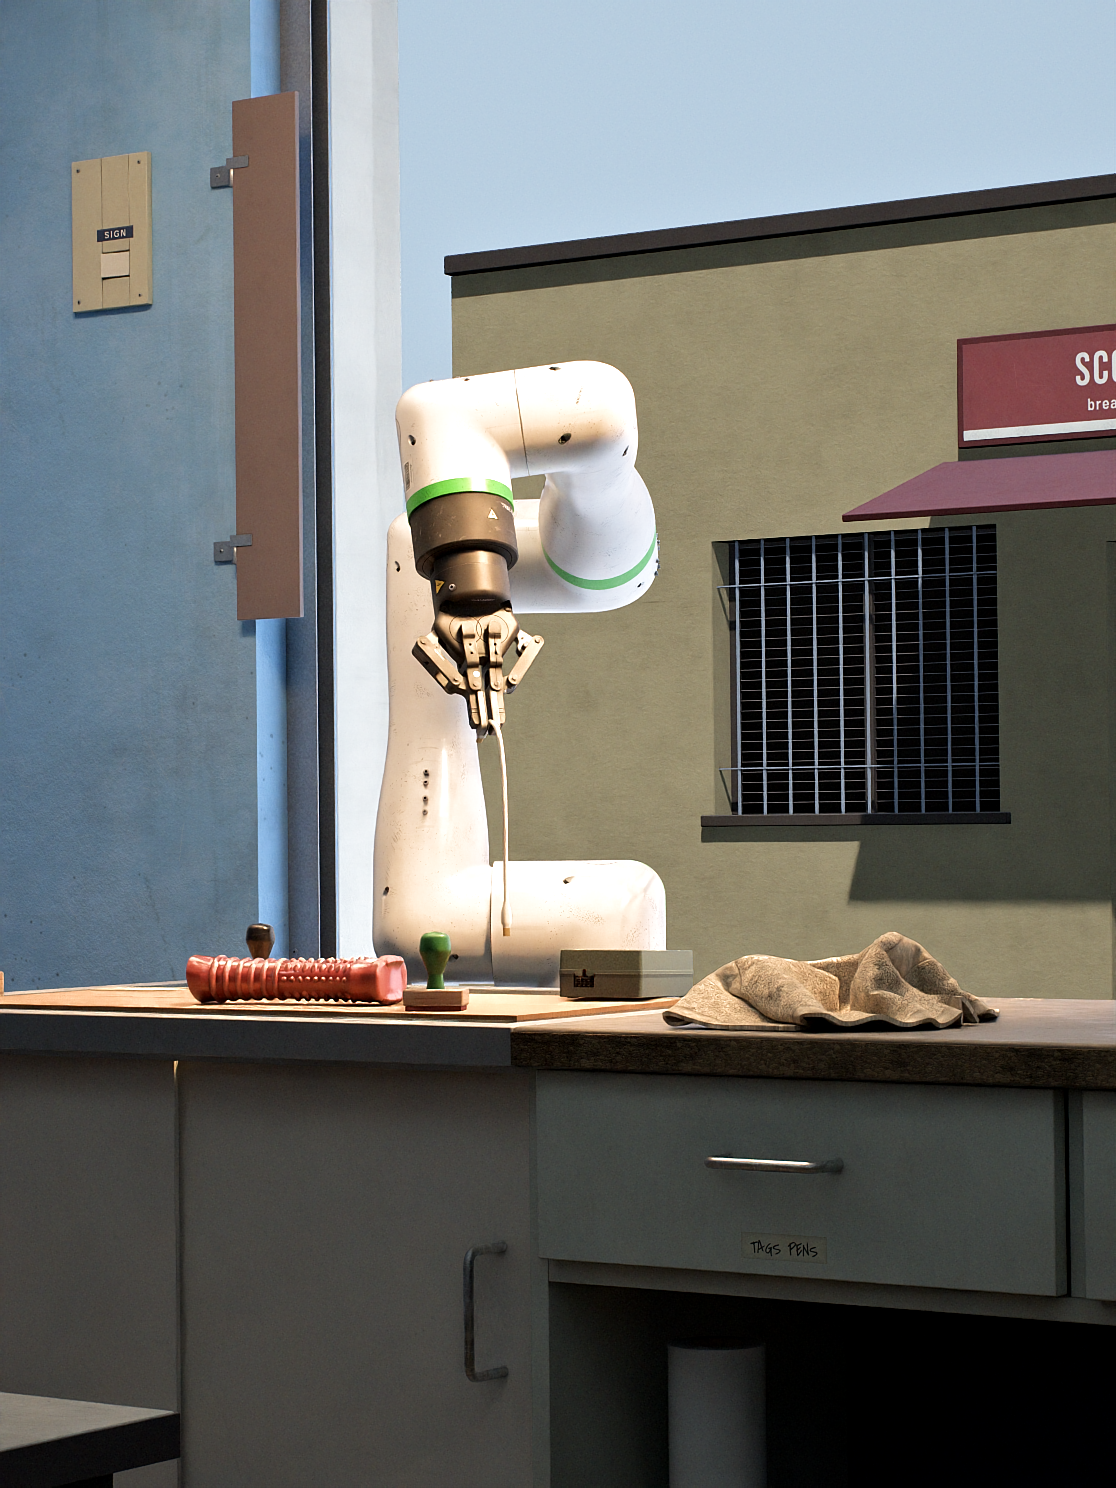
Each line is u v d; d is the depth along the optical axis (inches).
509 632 134.12
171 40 201.88
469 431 135.23
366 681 206.05
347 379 205.17
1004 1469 122.84
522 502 152.84
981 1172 102.05
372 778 206.33
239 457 197.66
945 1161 102.71
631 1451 115.04
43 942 206.69
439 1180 114.58
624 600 152.46
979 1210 102.07
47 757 206.67
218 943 199.22
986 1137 101.97
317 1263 117.37
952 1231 102.56
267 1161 118.62
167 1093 120.56
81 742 205.18
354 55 206.35
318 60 201.12
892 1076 102.91
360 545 205.85
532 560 151.33
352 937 204.48
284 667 199.91
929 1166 103.00
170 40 201.92
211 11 200.22
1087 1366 121.10
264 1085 118.73
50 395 206.83
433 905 147.81
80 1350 122.65
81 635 205.27
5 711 208.58
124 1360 121.51
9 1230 124.59
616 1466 114.31
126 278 202.98
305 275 199.52
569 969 122.80
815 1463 124.52
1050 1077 100.04
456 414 135.39
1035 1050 100.32
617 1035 108.32
